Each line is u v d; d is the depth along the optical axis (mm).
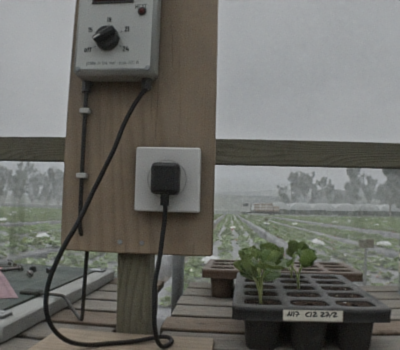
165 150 600
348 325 569
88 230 626
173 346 573
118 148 632
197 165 595
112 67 596
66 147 638
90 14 605
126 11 601
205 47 633
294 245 831
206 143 622
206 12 636
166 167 573
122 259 639
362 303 601
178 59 634
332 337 642
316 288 711
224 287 943
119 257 640
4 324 564
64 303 783
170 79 633
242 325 715
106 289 999
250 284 756
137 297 633
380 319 549
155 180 573
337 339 591
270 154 1228
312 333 574
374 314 550
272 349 584
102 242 624
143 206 596
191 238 614
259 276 657
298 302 612
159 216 620
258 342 583
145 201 597
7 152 1290
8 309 645
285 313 563
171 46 637
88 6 606
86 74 604
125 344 573
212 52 631
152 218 620
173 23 639
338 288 724
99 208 627
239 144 1237
